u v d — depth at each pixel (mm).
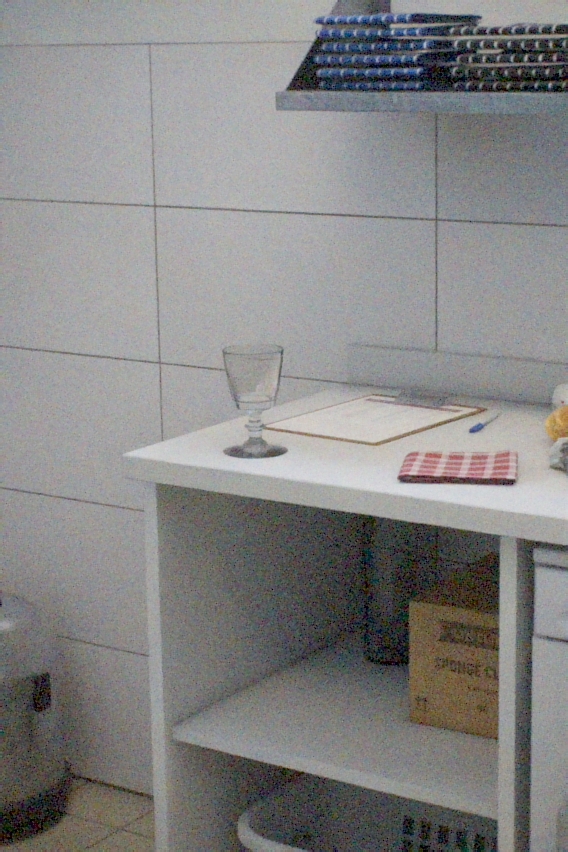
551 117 2890
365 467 2556
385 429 2782
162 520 2720
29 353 3604
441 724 2767
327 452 2652
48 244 3523
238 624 2921
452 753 2674
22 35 3462
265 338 3279
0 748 3384
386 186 3081
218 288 3317
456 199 3011
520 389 2988
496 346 3021
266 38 3159
